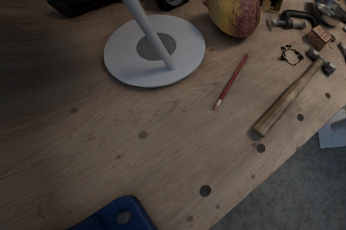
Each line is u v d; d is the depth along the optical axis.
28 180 0.132
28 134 0.144
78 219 0.138
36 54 0.172
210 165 0.223
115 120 0.192
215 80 0.275
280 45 0.372
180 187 0.198
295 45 0.393
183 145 0.218
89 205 0.147
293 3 0.468
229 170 0.231
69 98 0.173
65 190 0.142
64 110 0.166
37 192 0.132
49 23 0.190
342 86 0.404
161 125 0.216
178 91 0.243
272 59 0.345
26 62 0.165
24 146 0.140
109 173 0.168
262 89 0.306
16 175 0.131
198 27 0.302
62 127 0.160
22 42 0.170
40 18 0.188
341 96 0.388
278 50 0.363
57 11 0.200
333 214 1.145
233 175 0.230
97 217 0.135
